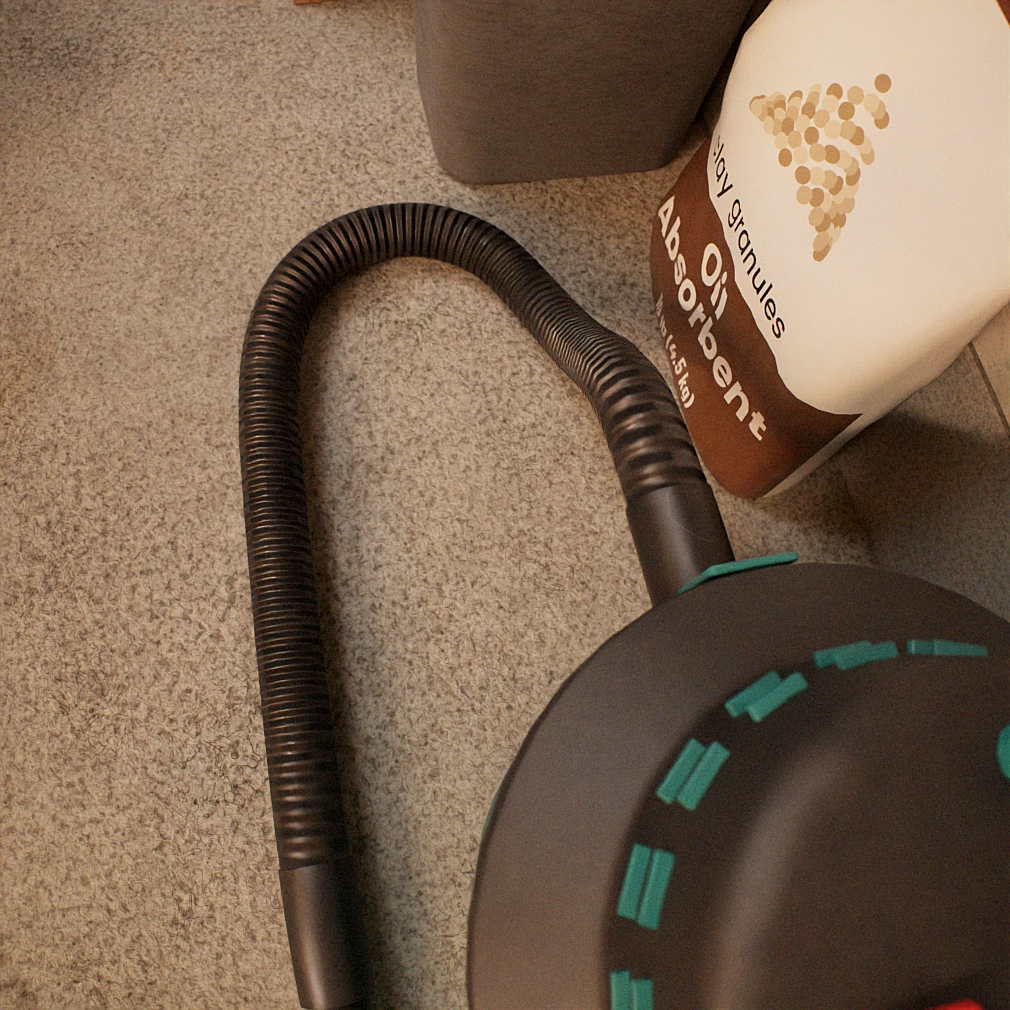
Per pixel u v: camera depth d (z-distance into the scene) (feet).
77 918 1.630
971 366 1.667
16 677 1.803
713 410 2.060
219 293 2.234
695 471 1.384
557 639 1.978
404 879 1.745
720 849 0.735
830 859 0.692
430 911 1.727
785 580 1.108
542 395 2.229
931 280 1.329
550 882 0.910
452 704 1.893
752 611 1.066
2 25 2.550
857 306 1.458
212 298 2.225
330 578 1.972
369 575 1.985
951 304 1.308
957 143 1.243
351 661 1.904
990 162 1.193
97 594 1.896
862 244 1.427
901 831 0.704
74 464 2.007
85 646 1.849
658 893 0.782
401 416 2.156
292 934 1.561
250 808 1.763
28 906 1.623
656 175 2.570
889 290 1.400
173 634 1.882
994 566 1.689
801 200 1.562
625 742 0.967
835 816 0.708
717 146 1.812
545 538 2.073
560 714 1.013
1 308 2.146
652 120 2.323
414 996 1.659
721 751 0.840
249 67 2.566
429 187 2.451
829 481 2.227
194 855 1.714
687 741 0.938
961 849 0.698
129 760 1.770
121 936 1.630
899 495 1.989
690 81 2.188
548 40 1.956
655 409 1.433
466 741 1.866
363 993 1.533
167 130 2.433
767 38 1.593
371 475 2.084
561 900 0.897
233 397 2.122
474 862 1.773
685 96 2.247
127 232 2.277
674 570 1.313
